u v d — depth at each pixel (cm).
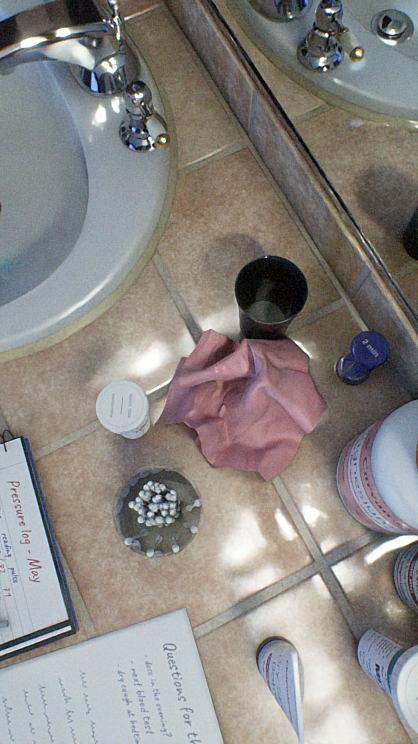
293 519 53.7
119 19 60.4
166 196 61.7
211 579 52.3
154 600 51.9
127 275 59.4
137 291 59.6
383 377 56.9
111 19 60.5
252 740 49.0
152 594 52.0
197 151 63.7
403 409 42.1
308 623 51.3
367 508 46.6
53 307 57.4
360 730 49.1
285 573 52.3
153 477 54.7
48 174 76.4
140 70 64.2
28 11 57.0
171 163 62.8
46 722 49.3
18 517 52.0
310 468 54.8
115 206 60.2
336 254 56.6
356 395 56.5
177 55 67.0
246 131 63.5
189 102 65.4
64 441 55.8
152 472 54.8
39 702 49.8
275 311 58.4
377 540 53.1
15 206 76.9
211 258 60.4
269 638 50.4
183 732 48.7
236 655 50.7
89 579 52.4
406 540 53.0
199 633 51.3
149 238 60.3
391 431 41.3
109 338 58.3
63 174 74.8
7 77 75.9
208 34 60.8
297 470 54.7
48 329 57.3
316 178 54.2
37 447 55.5
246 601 51.9
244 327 55.3
